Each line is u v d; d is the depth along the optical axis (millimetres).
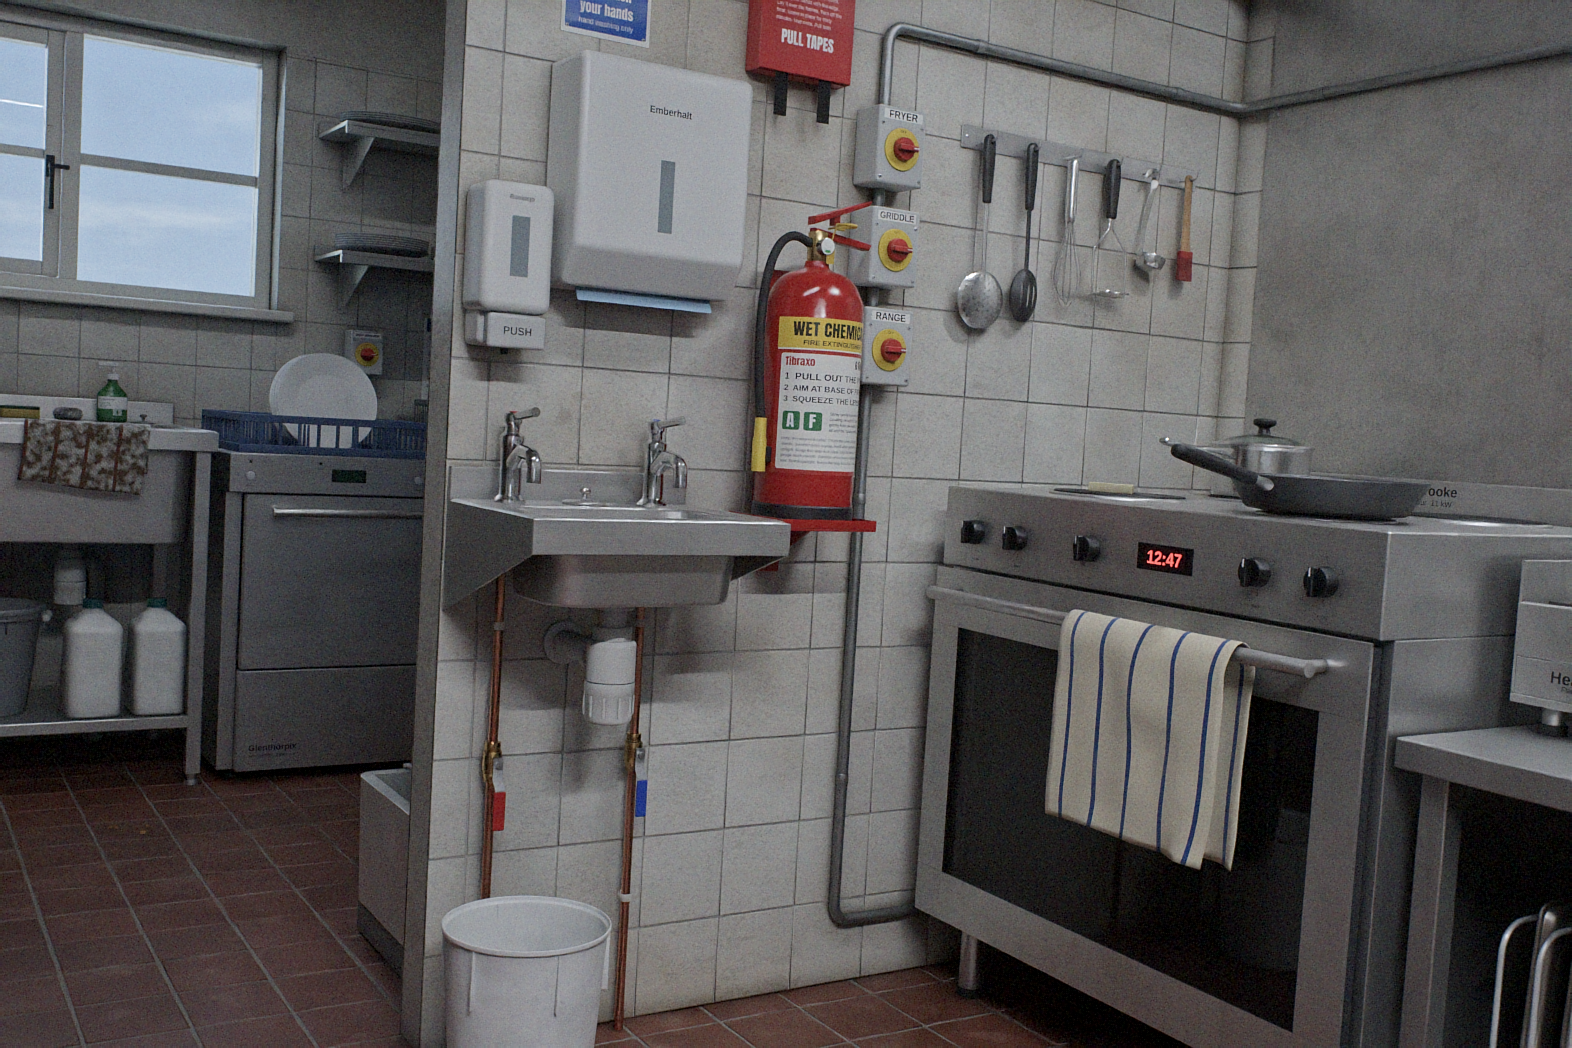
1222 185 3052
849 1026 2509
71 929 2744
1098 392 2921
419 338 4639
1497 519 2331
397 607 4020
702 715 2512
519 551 1997
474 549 2142
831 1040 2448
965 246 2719
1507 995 2109
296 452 3885
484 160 2231
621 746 2436
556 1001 2037
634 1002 2493
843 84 2510
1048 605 2395
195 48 4321
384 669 4015
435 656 2267
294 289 4428
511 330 2170
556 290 2309
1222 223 3062
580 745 2397
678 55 2384
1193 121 2994
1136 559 2252
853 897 2715
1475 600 1989
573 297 2325
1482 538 1985
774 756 2595
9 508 3553
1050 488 2877
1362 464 2799
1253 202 3033
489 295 2156
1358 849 1927
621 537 2027
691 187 2271
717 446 2482
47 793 3647
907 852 2768
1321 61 2893
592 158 2182
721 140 2291
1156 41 2923
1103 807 2184
